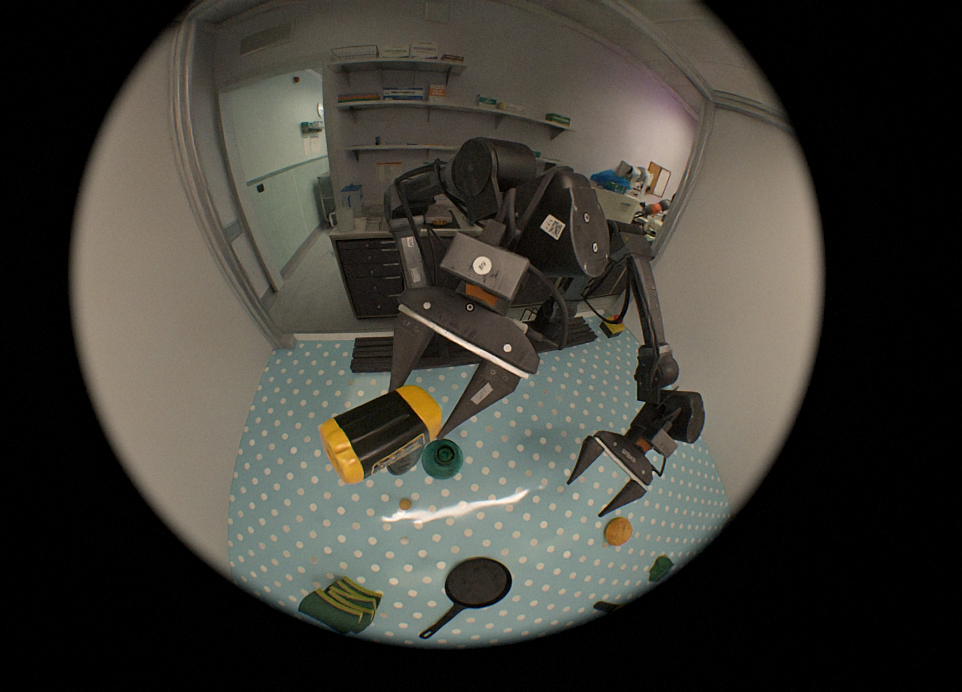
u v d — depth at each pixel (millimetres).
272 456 302
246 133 1278
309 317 1756
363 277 1472
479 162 156
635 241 304
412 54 919
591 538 187
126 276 109
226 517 130
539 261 133
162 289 189
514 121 1401
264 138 1566
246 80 810
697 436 129
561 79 1188
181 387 193
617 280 2073
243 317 422
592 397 484
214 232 299
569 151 1596
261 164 1613
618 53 957
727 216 297
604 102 1303
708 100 218
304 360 529
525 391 511
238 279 379
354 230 1286
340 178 1472
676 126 1400
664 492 212
